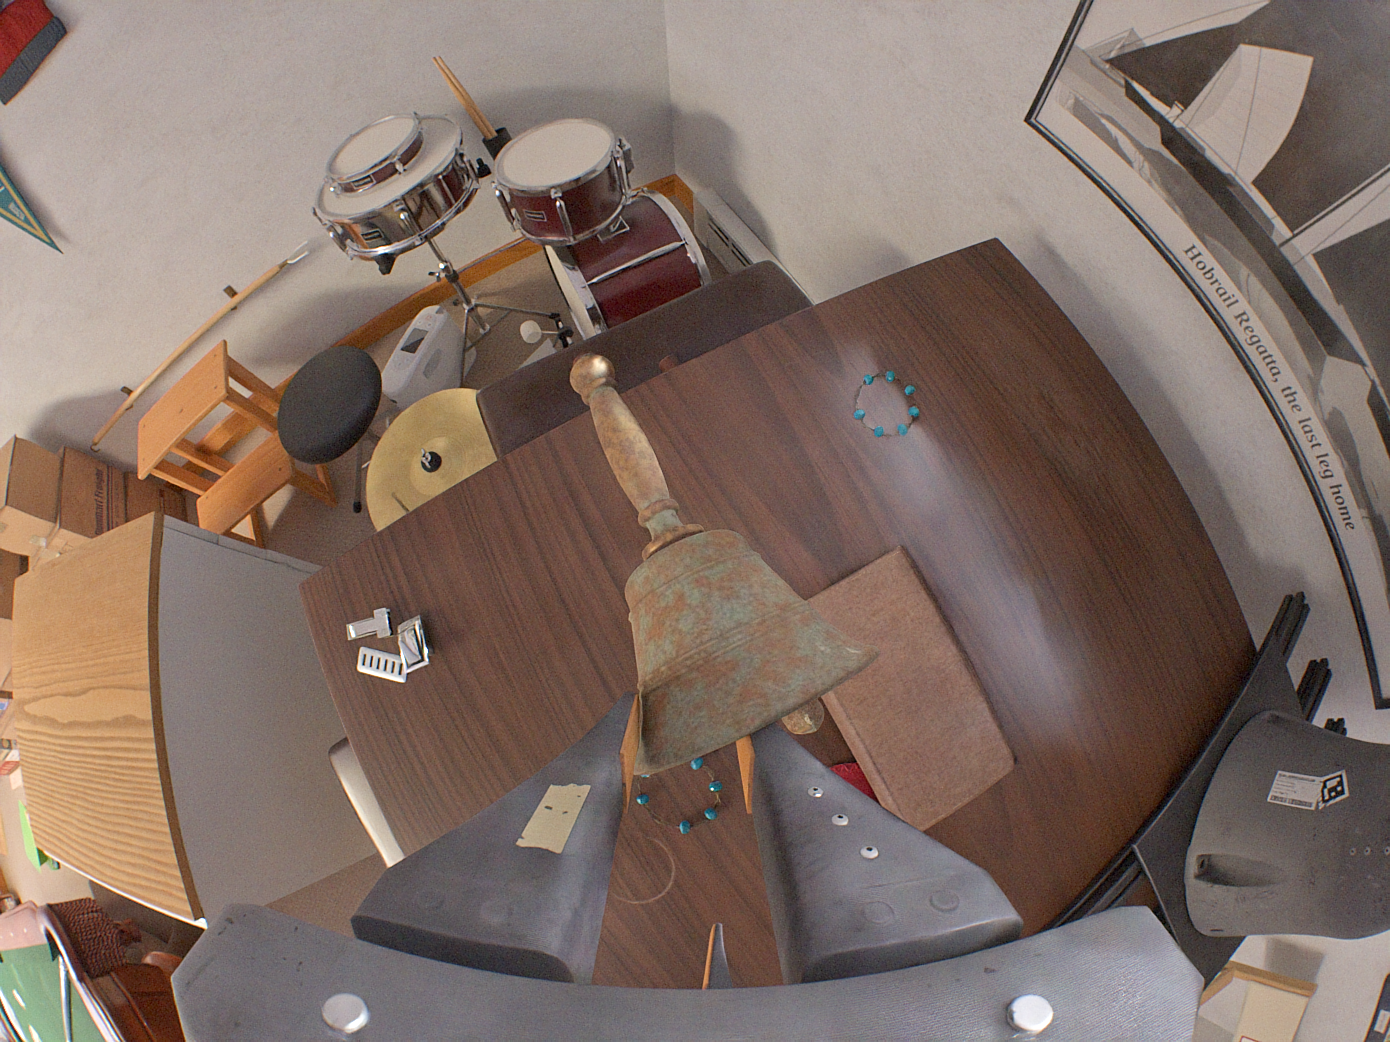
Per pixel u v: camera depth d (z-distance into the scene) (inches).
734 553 6.45
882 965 2.16
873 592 13.46
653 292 42.71
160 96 16.80
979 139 21.78
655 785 13.84
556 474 16.24
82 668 17.45
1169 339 18.28
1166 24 8.36
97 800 15.28
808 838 3.18
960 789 12.06
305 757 29.42
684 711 5.40
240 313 41.50
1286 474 14.47
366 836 33.07
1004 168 21.67
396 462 33.93
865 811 3.47
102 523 35.82
